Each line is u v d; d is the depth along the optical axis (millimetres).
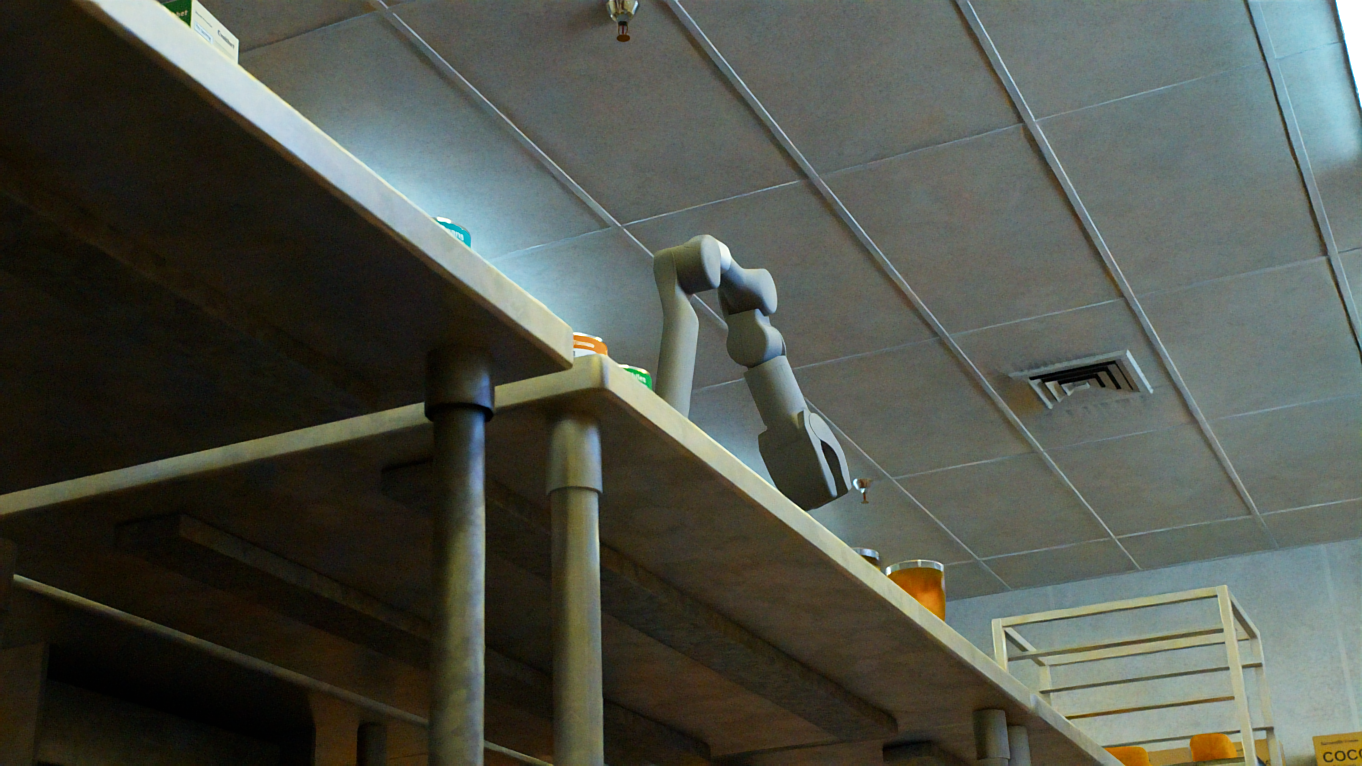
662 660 2460
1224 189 5441
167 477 1791
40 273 1333
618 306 5981
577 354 3756
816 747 2981
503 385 1668
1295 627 8465
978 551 8474
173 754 2476
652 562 2077
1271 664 8452
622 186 5269
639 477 1828
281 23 4492
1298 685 8377
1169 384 6762
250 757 2620
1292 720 8337
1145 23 4641
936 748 2991
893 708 2758
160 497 1823
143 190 1275
